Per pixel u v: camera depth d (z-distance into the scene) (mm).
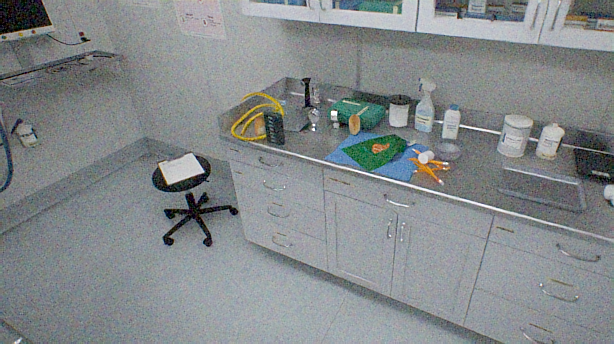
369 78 1967
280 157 1705
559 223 1213
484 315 1609
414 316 1876
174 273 2121
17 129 2340
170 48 2561
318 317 1873
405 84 1890
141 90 2961
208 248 2291
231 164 1903
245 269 2145
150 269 2147
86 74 2712
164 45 2574
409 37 1760
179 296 1984
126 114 3076
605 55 1443
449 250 1526
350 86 2046
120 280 2078
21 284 2056
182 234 2400
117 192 2799
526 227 1299
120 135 3068
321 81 2118
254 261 2198
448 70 1753
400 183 1418
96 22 2698
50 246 2309
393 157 1579
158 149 3277
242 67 2343
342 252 1857
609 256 1211
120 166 3110
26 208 2535
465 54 1681
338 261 1910
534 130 1690
